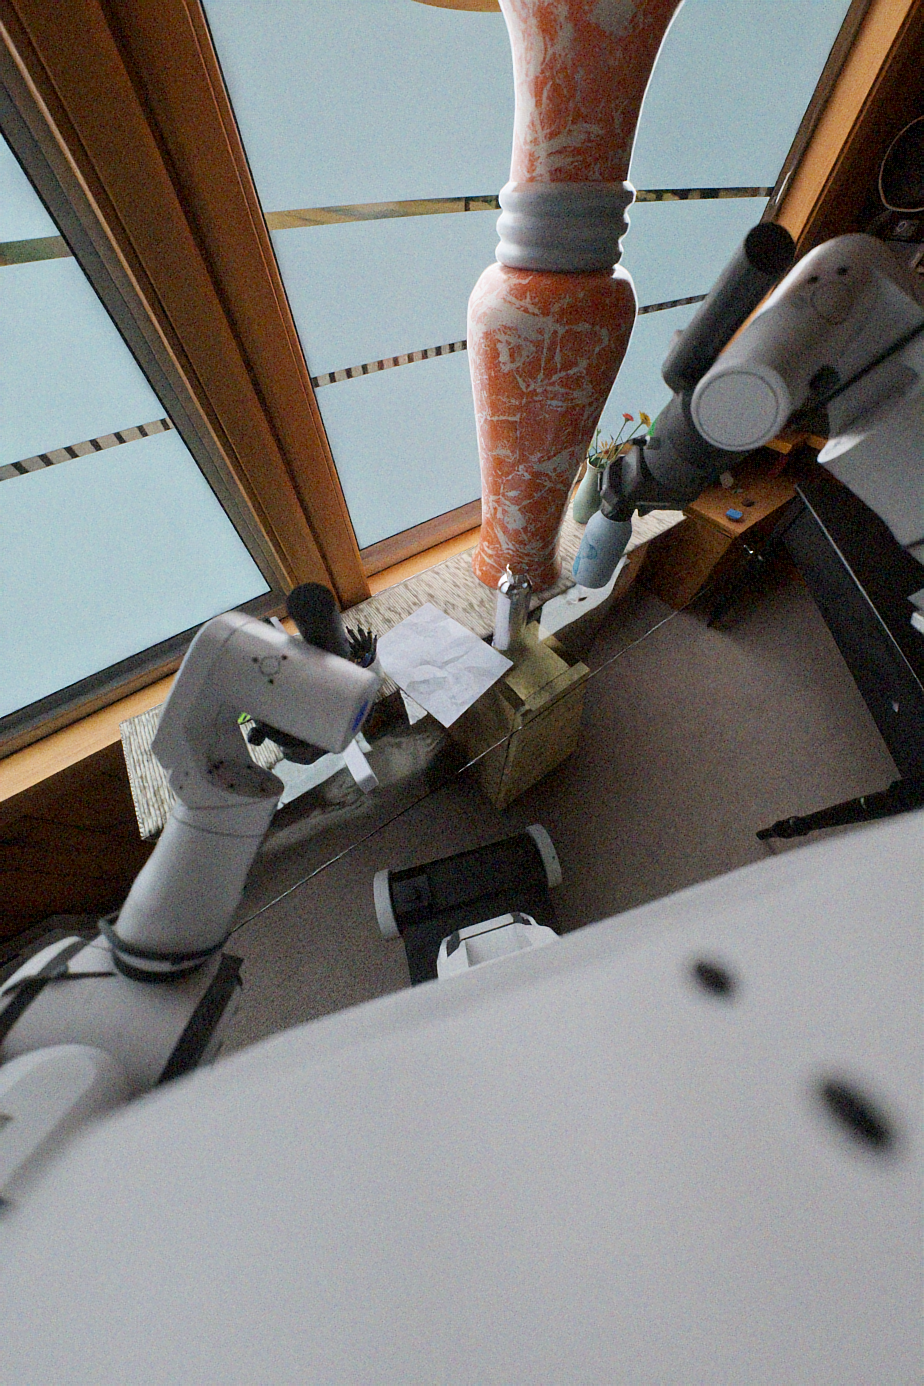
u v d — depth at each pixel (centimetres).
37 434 51.1
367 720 43.5
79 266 43.6
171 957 21.8
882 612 90.9
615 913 117.3
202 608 84.9
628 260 83.4
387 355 71.6
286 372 52.6
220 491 70.4
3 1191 12.1
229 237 40.3
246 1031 102.2
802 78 76.5
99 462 57.2
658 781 141.2
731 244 97.7
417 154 54.1
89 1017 19.7
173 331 43.8
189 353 45.3
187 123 33.7
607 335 48.8
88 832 91.9
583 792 139.7
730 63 66.5
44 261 41.8
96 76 29.5
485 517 82.4
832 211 97.8
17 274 41.3
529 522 76.3
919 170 93.6
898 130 90.9
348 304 62.4
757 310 111.4
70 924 105.7
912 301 20.2
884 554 103.9
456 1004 5.7
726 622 186.0
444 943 65.3
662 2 31.1
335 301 61.0
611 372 54.2
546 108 36.6
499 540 83.0
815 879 5.6
